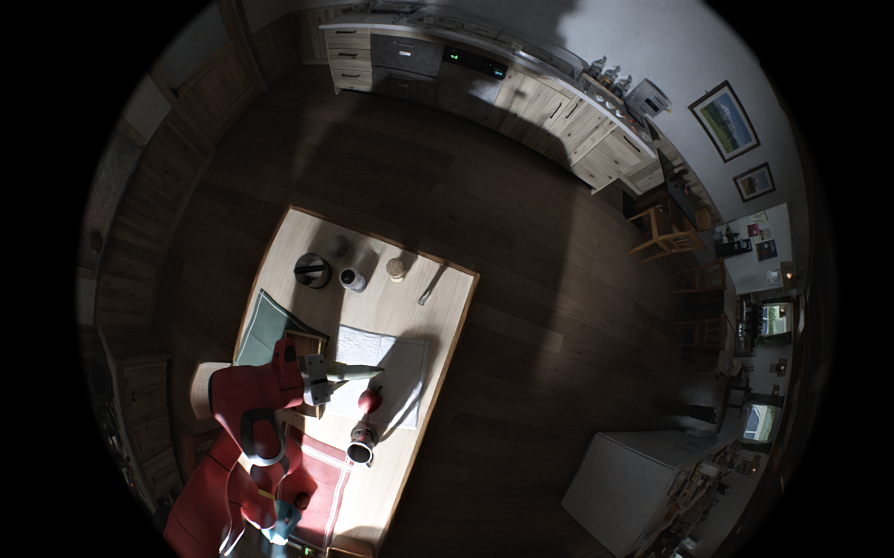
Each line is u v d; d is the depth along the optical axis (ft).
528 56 3.071
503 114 4.967
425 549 4.088
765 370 6.282
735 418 7.897
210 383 0.615
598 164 5.266
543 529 4.924
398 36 3.008
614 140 4.205
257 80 3.705
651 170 5.929
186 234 3.567
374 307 2.478
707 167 3.977
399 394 2.420
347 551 1.553
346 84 4.663
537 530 4.879
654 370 6.577
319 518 1.862
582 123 4.233
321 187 4.788
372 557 1.611
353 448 2.063
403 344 2.499
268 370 0.940
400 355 2.477
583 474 4.848
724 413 9.609
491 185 5.763
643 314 6.621
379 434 2.305
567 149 5.304
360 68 4.046
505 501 4.834
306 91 4.882
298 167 4.681
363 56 3.611
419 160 5.415
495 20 3.120
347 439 2.208
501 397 5.171
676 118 3.407
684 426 7.185
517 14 2.763
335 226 2.470
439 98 4.957
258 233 4.300
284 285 2.258
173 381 2.922
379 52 3.498
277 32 2.432
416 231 5.187
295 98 4.773
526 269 5.678
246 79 3.205
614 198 6.940
